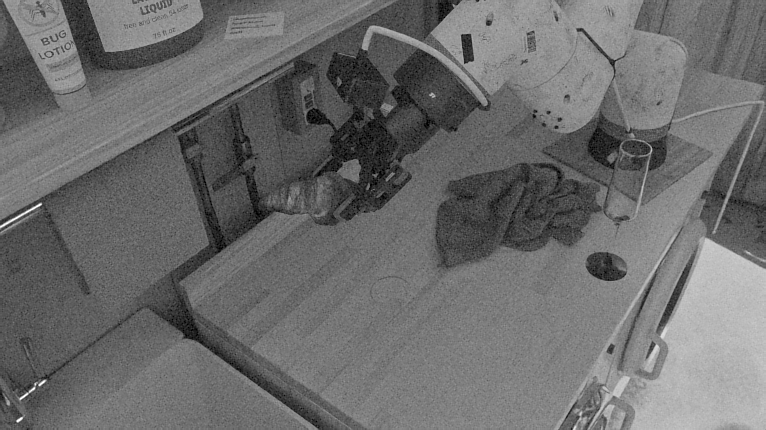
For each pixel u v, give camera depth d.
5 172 0.602
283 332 1.000
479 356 0.946
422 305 1.029
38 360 0.916
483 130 1.422
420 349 0.961
